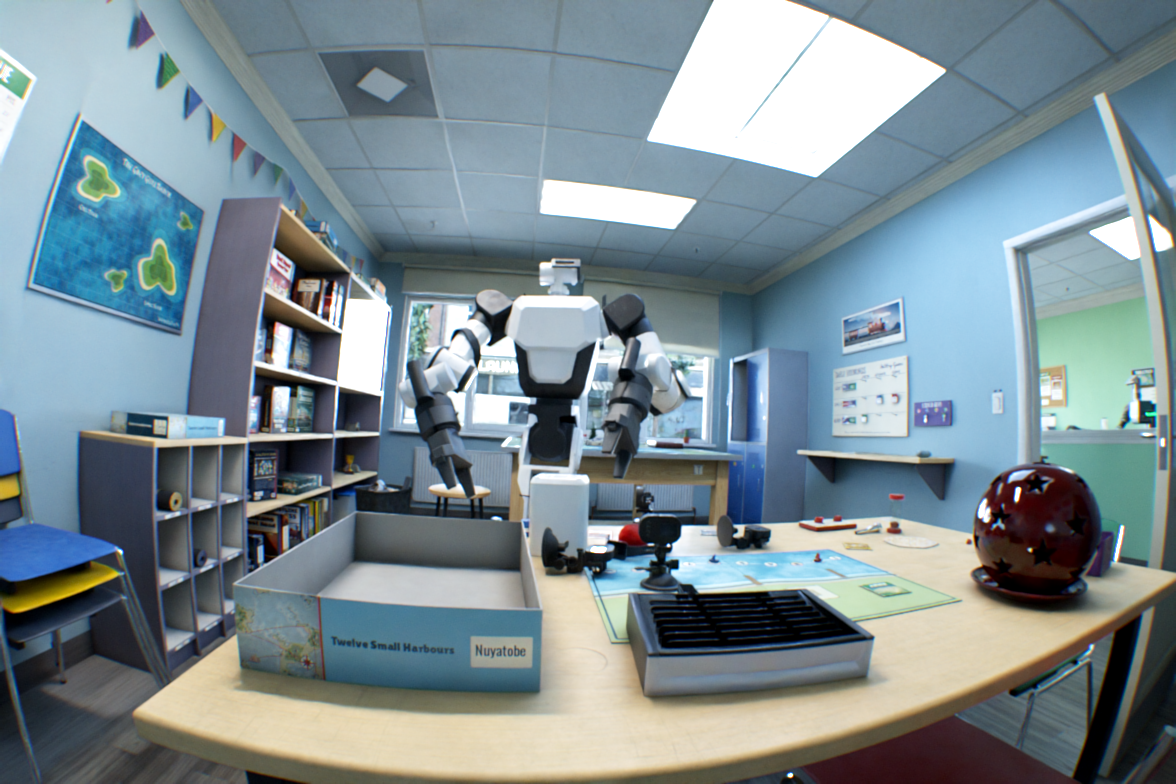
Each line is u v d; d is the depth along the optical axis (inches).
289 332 97.33
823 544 38.66
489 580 27.03
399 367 182.30
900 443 112.08
